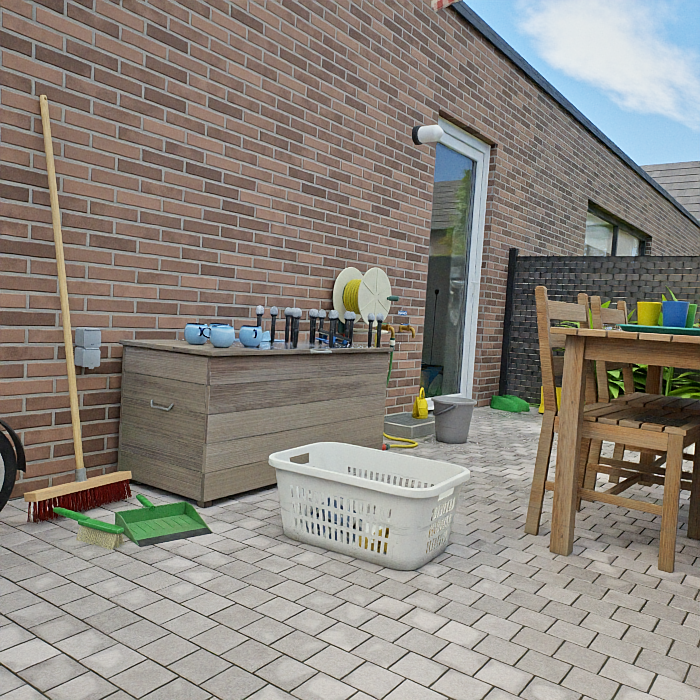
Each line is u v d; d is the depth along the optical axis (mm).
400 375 4463
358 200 3900
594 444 2781
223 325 2675
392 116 4119
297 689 1297
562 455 2124
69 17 2386
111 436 2663
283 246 3399
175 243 2839
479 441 4007
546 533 2349
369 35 3853
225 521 2257
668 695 1368
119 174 2594
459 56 4754
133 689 1268
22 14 2254
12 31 2232
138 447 2566
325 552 2030
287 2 3279
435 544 2003
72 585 1699
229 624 1539
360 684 1327
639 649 1553
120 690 1262
